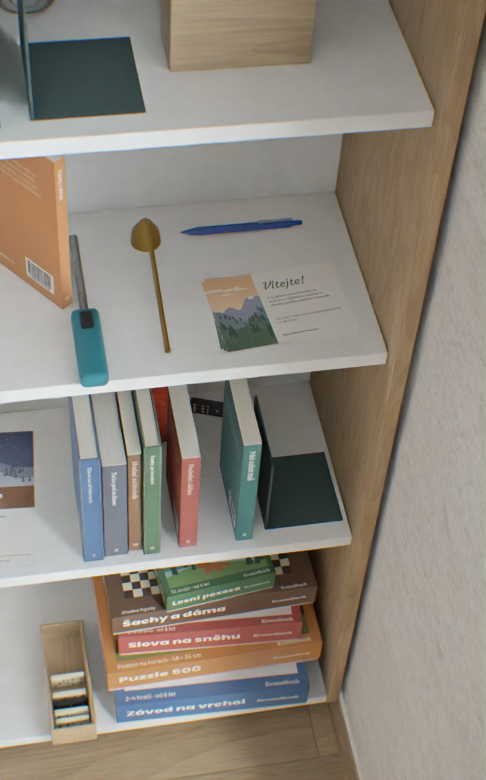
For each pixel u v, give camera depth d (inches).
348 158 62.67
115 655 76.40
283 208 64.71
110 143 48.19
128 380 57.63
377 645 71.56
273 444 72.93
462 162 50.91
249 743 81.79
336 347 59.33
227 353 58.77
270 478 66.29
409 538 63.37
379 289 59.76
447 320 54.57
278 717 82.96
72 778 79.79
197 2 48.28
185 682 77.79
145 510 65.37
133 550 68.20
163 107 49.01
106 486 63.69
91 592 83.70
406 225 54.81
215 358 58.55
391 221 56.85
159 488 64.31
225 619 75.95
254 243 63.11
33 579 67.26
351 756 79.08
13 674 79.93
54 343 58.59
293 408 74.56
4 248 60.35
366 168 59.82
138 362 58.17
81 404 63.87
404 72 51.06
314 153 63.75
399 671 67.65
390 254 57.50
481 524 53.03
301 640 77.64
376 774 74.80
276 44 50.21
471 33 46.45
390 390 59.98
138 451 62.67
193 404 73.42
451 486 56.29
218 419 73.80
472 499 53.80
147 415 63.16
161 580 73.40
